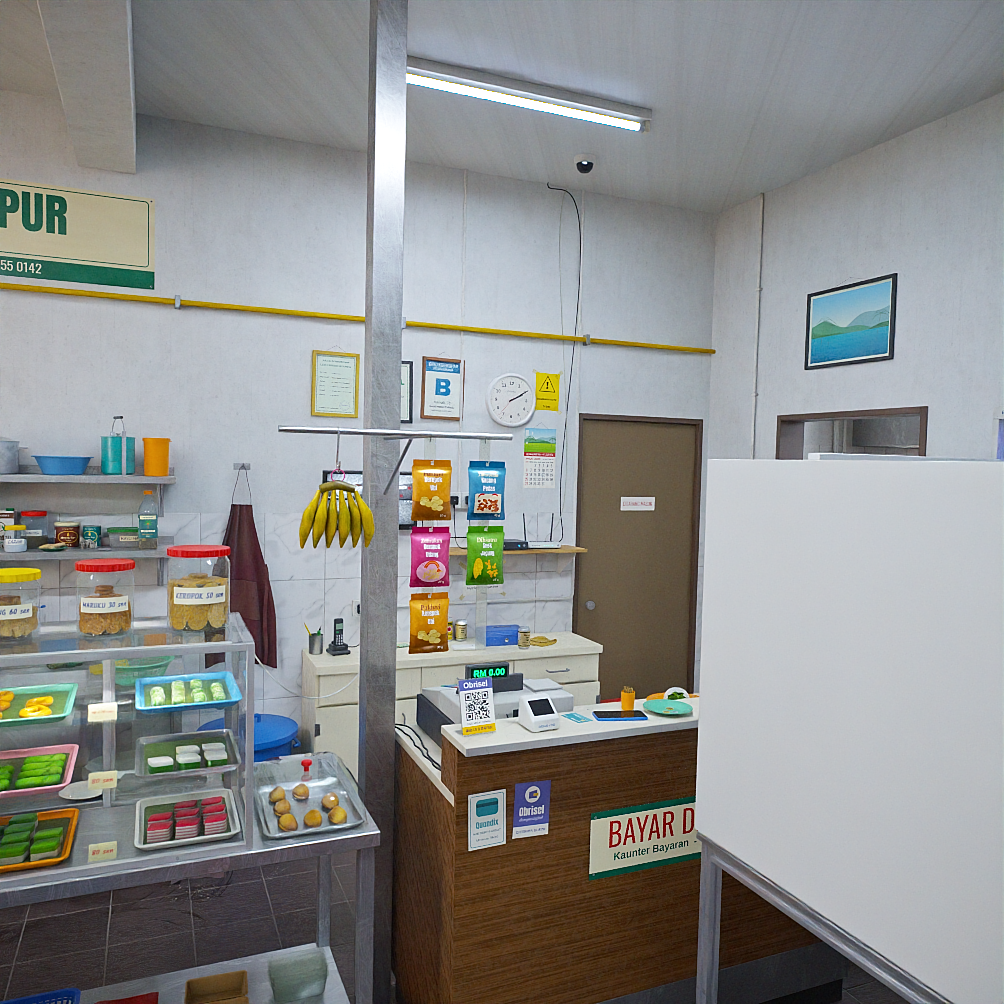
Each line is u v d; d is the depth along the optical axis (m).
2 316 3.616
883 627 1.619
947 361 3.600
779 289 4.563
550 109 3.444
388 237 2.608
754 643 1.959
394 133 2.597
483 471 2.257
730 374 4.947
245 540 4.034
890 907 1.603
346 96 3.557
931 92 3.390
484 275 4.495
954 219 3.570
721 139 3.925
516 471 4.636
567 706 2.594
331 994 2.464
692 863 2.533
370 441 2.622
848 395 4.110
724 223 5.002
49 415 3.709
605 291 4.797
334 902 3.383
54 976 2.863
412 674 4.053
